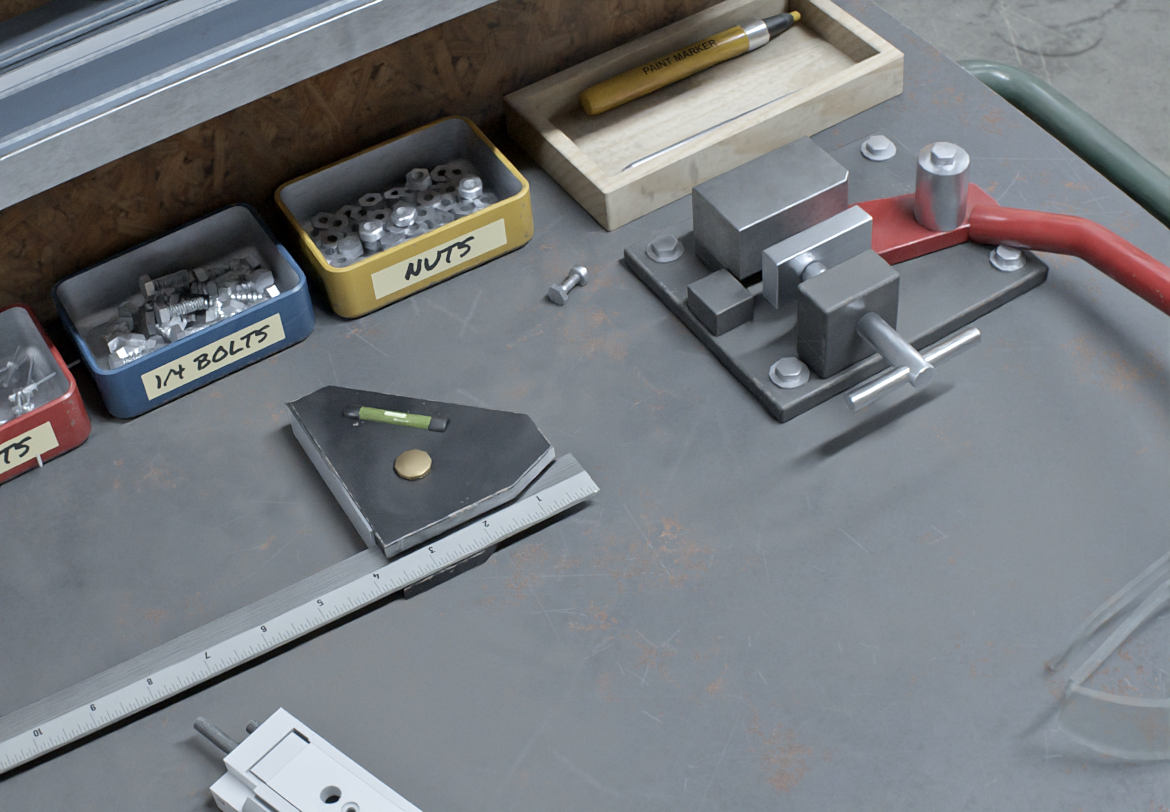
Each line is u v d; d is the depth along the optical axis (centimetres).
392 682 70.8
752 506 74.5
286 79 73.2
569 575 73.4
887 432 76.2
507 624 72.1
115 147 71.2
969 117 90.5
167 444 82.0
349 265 86.8
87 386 85.5
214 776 68.8
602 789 65.9
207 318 85.7
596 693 69.0
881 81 91.2
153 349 83.7
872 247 81.5
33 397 85.0
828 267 79.2
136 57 73.2
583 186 88.2
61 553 78.1
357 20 73.0
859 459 75.4
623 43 95.5
